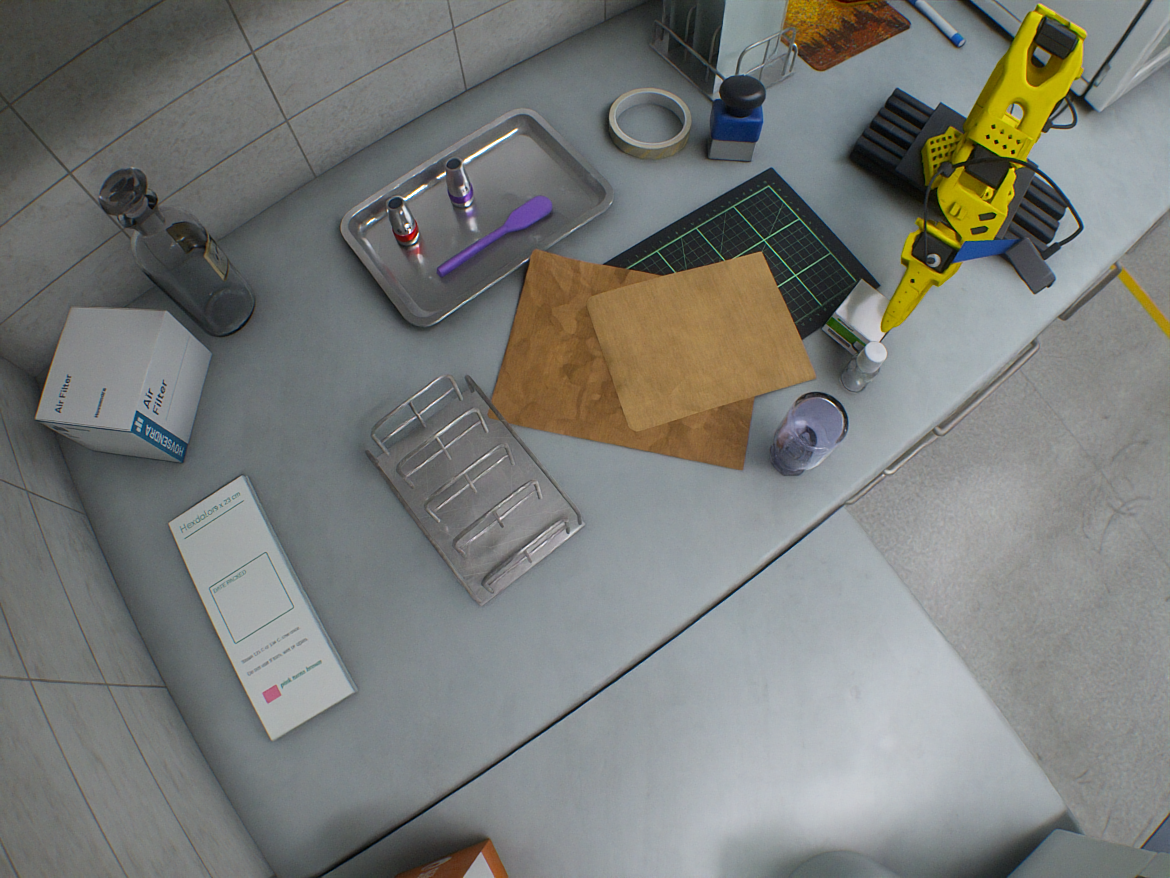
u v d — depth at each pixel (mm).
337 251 766
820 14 865
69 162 565
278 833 593
